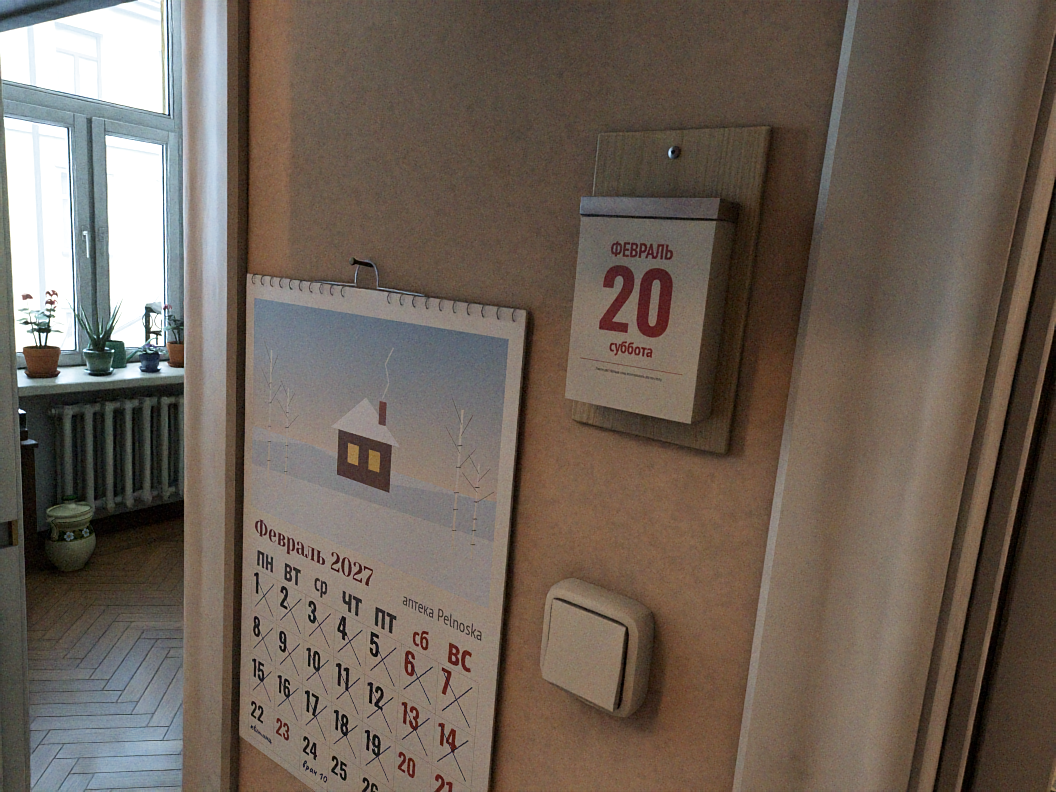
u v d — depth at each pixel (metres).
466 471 0.516
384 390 0.557
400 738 0.585
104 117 3.822
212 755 0.740
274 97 0.609
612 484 0.454
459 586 0.531
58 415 3.553
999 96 0.309
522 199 0.473
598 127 0.436
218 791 0.740
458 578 0.531
